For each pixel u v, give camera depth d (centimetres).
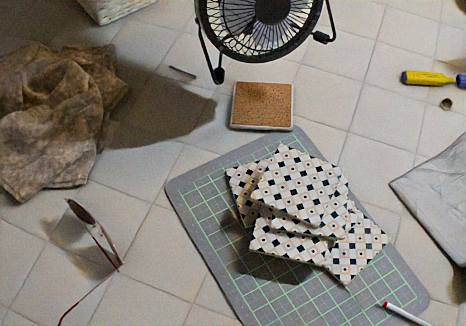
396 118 83.3
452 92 86.5
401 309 64.3
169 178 77.8
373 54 91.7
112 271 69.6
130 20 98.2
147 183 77.4
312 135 81.7
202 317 65.8
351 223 70.6
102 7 94.2
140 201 75.7
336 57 91.3
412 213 73.4
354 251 69.1
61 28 97.8
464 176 75.6
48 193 76.7
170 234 72.6
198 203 75.0
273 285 67.7
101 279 68.9
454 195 74.4
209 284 68.3
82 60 85.8
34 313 66.0
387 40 93.8
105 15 95.7
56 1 102.8
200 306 66.6
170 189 76.4
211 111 84.8
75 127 80.5
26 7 102.3
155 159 79.8
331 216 68.4
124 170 78.8
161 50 93.2
